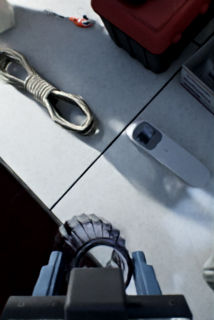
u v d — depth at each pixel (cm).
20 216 149.4
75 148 50.1
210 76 43.0
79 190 48.6
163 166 46.4
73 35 54.1
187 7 37.1
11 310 16.9
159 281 43.6
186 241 43.8
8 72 55.6
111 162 48.3
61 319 16.4
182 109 47.4
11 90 54.8
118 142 48.7
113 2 39.1
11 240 148.1
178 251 43.8
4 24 54.9
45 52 54.7
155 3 37.3
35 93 48.8
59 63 53.7
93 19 53.8
